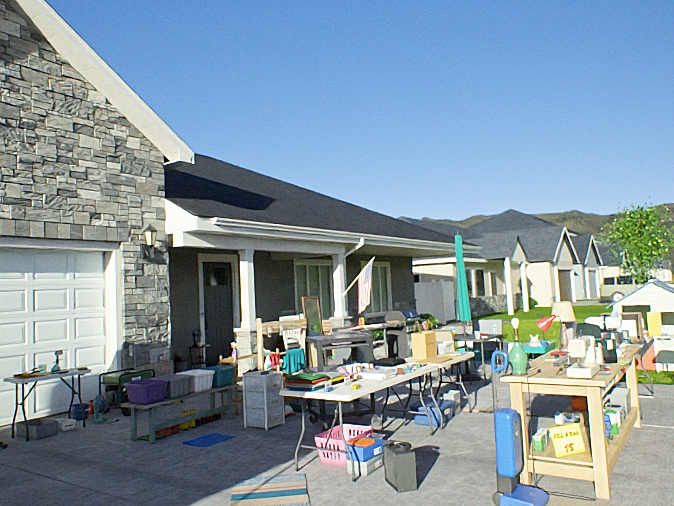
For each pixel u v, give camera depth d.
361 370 5.679
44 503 4.436
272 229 10.652
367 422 6.595
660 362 8.980
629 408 5.615
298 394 4.780
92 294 8.644
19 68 7.658
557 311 5.705
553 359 5.024
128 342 8.717
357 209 18.570
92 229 8.365
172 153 9.543
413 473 4.309
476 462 4.912
